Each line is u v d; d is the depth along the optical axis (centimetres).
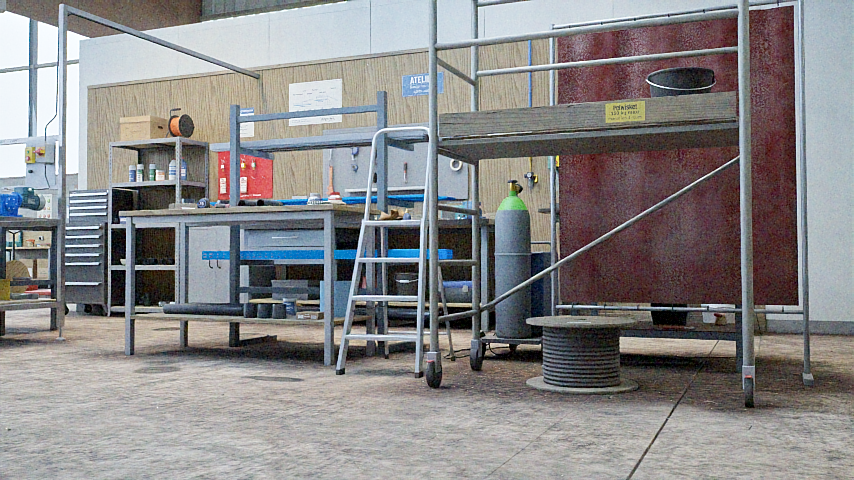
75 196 874.3
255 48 832.0
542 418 295.5
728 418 294.8
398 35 768.8
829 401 329.4
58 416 303.5
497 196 723.9
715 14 325.8
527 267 464.1
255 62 831.6
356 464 230.3
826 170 623.4
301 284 738.6
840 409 312.1
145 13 1498.8
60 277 592.7
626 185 424.4
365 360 466.1
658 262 416.4
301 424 286.3
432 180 369.0
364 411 310.2
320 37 802.2
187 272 547.7
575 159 435.2
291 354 497.0
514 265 460.9
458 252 737.0
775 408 314.3
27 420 296.3
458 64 742.0
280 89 816.5
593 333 354.9
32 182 605.7
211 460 235.7
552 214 437.4
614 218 425.9
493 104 727.8
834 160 621.5
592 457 237.5
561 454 241.2
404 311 502.6
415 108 757.7
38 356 493.2
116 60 904.0
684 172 413.3
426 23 757.8
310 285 740.5
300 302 718.3
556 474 218.9
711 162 407.4
